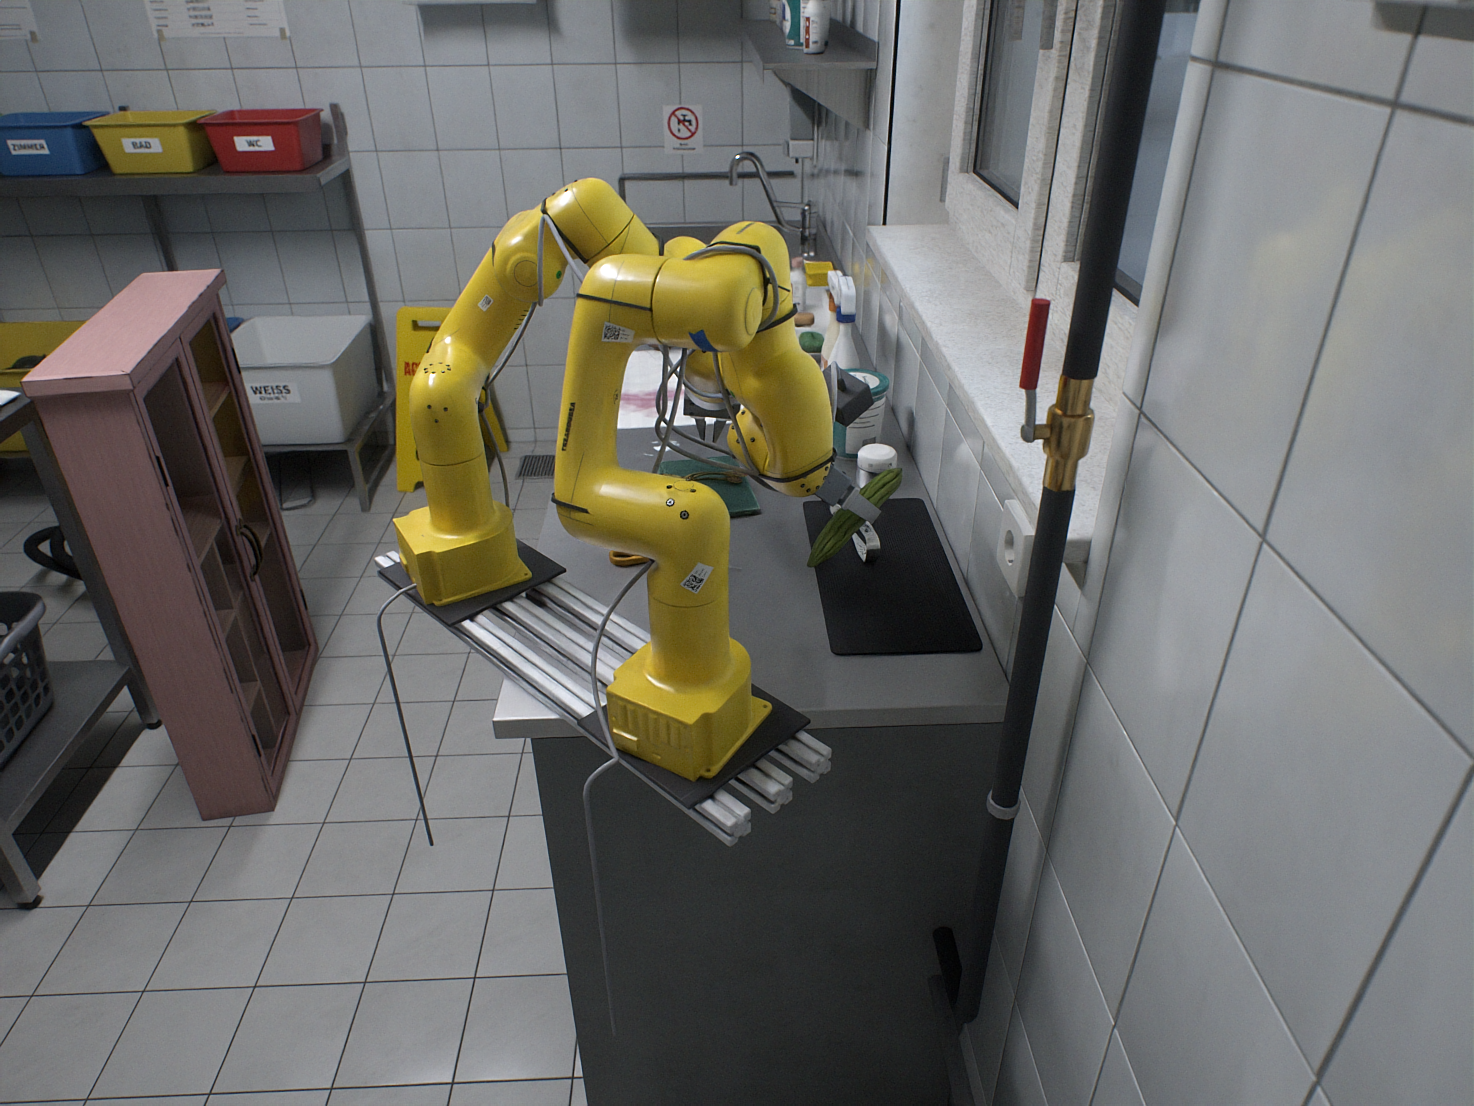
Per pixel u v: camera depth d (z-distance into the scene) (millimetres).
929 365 1560
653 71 3232
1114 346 1122
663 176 3382
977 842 1265
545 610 1315
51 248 3442
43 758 2097
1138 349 806
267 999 1835
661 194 3431
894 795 1216
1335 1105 574
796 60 1966
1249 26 632
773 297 929
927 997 1426
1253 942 658
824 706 1145
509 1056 1736
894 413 1862
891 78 1808
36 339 3545
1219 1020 706
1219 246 676
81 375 1676
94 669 2355
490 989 1848
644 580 1375
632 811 1212
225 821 2210
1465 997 471
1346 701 554
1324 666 573
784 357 1003
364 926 1969
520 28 3153
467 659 2706
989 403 1187
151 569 1887
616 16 3147
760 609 1313
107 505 1808
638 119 3305
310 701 2559
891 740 1170
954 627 1269
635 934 1330
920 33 1772
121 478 1788
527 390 3780
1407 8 491
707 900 1301
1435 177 476
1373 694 531
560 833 1227
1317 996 588
